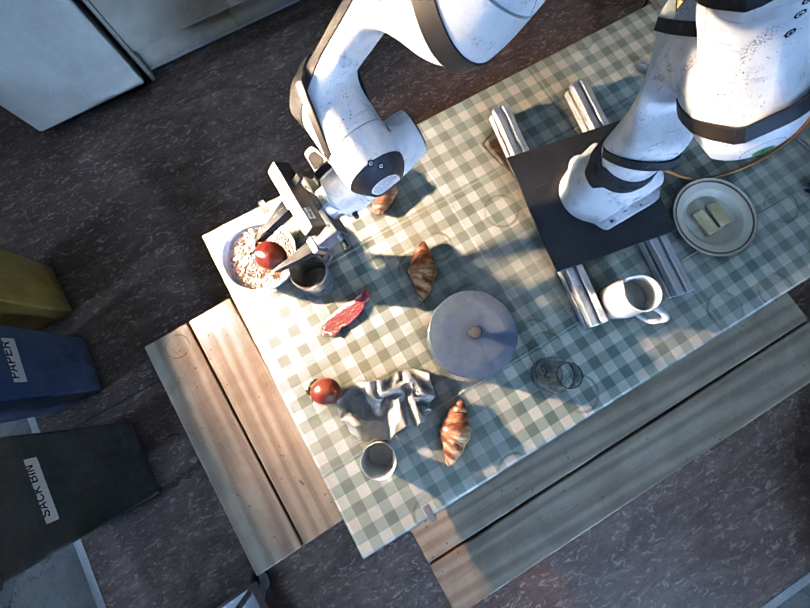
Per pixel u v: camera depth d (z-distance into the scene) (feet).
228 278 2.393
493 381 2.467
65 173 5.442
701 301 2.564
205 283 5.128
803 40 1.132
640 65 2.905
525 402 2.442
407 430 2.411
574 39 5.846
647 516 4.565
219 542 4.525
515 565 3.144
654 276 2.586
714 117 1.386
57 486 3.452
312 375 2.478
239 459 3.307
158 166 5.459
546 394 2.451
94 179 5.423
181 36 5.568
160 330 5.009
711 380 3.425
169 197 5.368
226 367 3.458
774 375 3.430
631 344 2.510
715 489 4.620
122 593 4.425
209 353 3.482
